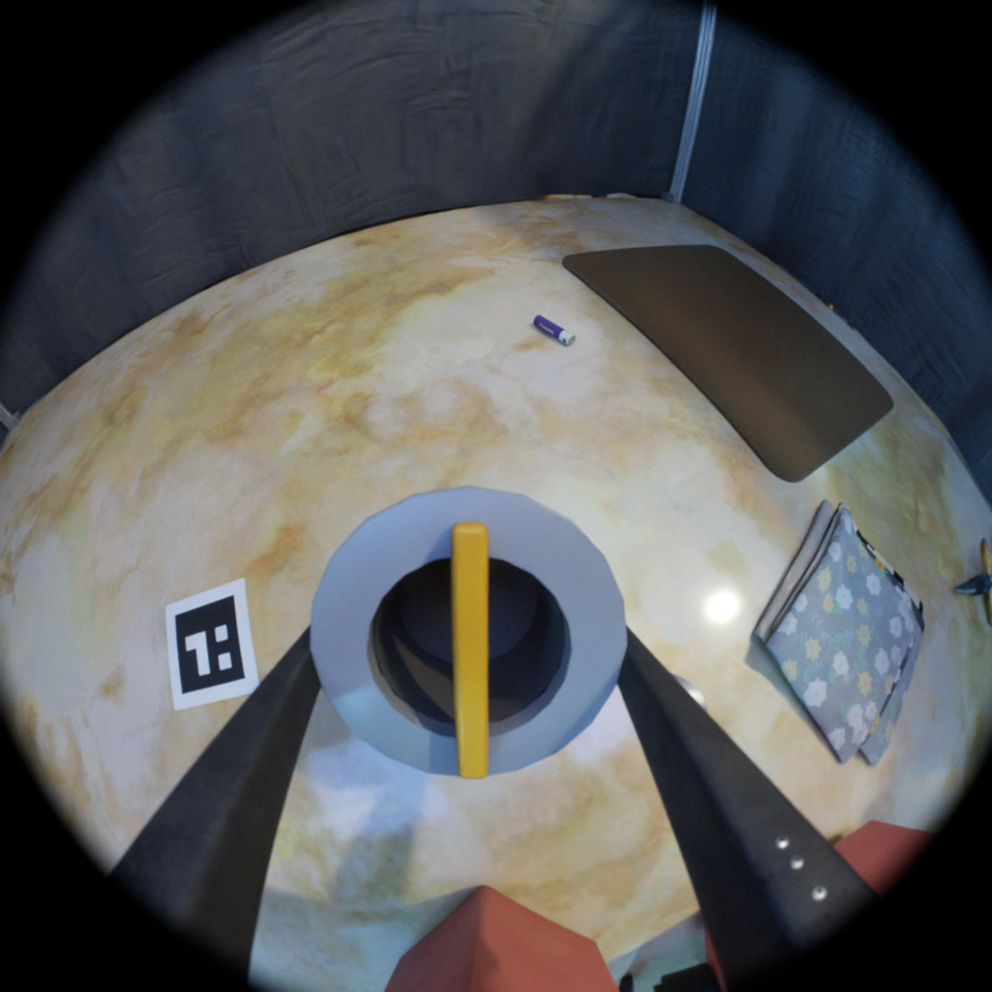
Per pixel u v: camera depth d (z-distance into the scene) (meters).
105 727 0.158
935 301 0.255
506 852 0.152
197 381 0.324
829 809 0.143
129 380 0.341
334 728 0.182
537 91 0.378
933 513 0.248
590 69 0.356
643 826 0.156
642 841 0.152
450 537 0.092
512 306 0.363
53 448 0.293
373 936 0.119
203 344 0.359
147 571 0.222
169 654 0.193
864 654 0.181
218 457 0.273
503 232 0.463
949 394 0.293
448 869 0.146
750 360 0.329
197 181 0.307
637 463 0.269
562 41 0.305
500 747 0.096
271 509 0.249
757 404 0.298
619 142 0.488
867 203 0.281
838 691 0.172
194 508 0.249
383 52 0.270
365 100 0.326
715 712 0.186
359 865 0.143
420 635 0.140
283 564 0.230
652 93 0.408
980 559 0.219
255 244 0.425
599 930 0.124
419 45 0.273
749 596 0.219
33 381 0.335
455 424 0.285
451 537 0.084
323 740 0.179
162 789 0.146
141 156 0.220
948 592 0.206
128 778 0.144
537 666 0.117
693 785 0.059
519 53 0.309
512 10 0.240
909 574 0.219
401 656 0.120
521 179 0.511
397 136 0.395
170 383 0.328
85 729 0.152
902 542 0.234
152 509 0.249
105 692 0.171
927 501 0.255
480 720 0.086
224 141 0.276
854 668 0.177
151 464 0.272
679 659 0.202
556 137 0.465
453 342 0.333
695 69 0.340
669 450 0.275
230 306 0.398
